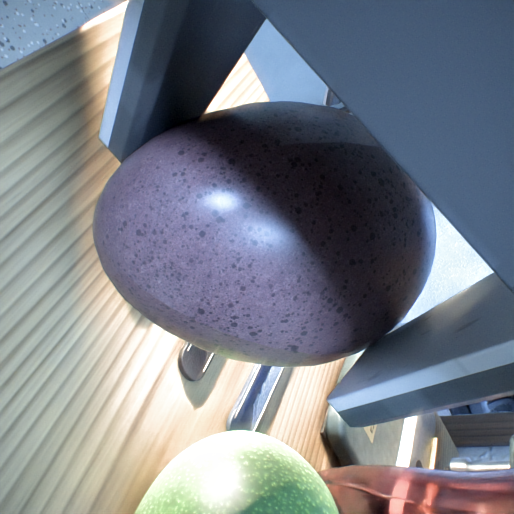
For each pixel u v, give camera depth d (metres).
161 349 0.210
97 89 0.212
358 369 0.110
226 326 0.096
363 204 0.095
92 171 0.201
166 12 0.077
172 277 0.091
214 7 0.081
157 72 0.087
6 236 0.166
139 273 0.092
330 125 0.101
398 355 0.098
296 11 0.050
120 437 0.185
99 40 0.219
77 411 0.173
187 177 0.090
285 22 0.051
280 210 0.090
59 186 0.186
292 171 0.092
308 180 0.092
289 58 1.490
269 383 0.263
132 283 0.095
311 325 0.097
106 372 0.186
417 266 0.105
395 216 0.099
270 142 0.094
